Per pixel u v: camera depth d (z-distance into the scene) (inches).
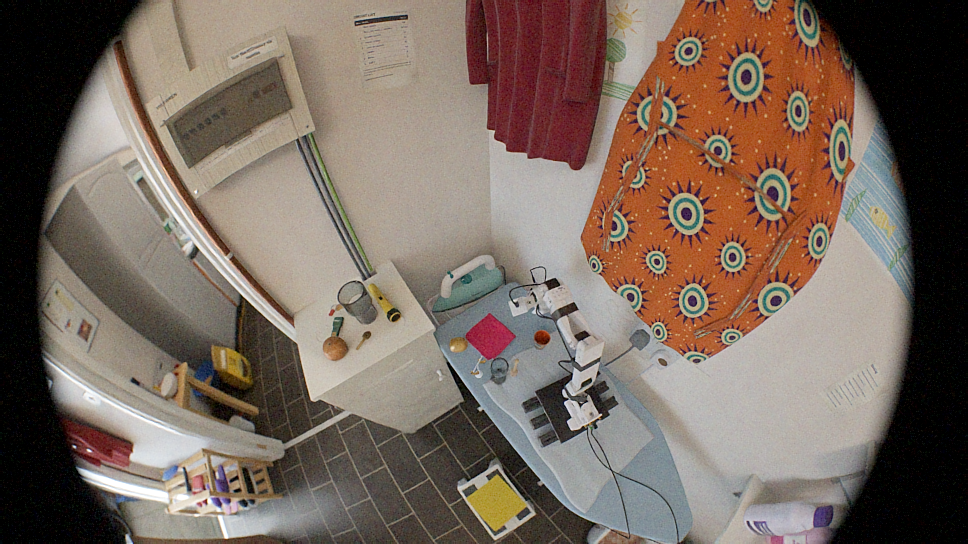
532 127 17.18
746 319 10.14
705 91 6.64
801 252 5.64
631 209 15.45
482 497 34.83
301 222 21.21
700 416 18.19
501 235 38.82
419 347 26.28
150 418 13.62
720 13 3.04
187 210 11.67
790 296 6.97
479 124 26.32
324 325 25.57
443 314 48.34
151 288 29.18
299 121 13.20
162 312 33.88
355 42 13.12
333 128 17.56
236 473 29.04
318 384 20.92
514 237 35.95
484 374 26.78
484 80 17.49
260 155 12.74
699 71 6.20
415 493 41.87
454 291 32.15
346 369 22.07
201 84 6.31
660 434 19.66
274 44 8.09
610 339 27.95
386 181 24.63
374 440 49.90
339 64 13.84
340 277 28.57
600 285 25.56
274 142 12.91
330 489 40.65
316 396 20.07
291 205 19.46
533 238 32.16
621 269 18.68
